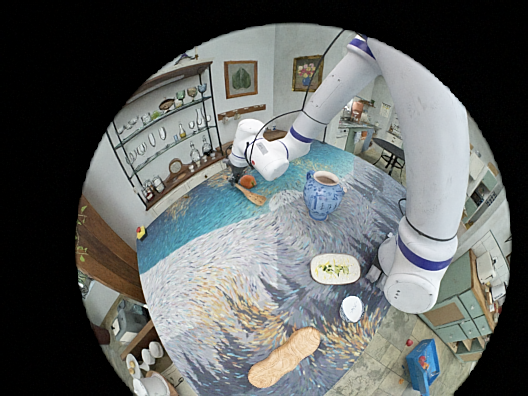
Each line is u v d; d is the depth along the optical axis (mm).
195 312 423
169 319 382
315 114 304
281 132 1493
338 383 833
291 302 480
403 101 80
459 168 74
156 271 482
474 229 530
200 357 331
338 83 184
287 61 657
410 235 213
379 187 886
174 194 982
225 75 600
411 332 1036
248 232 623
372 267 528
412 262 216
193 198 747
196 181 1106
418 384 536
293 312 462
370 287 512
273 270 539
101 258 321
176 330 366
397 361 876
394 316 1168
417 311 242
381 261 503
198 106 737
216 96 776
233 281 506
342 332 424
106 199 445
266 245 593
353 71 134
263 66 719
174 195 988
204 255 552
